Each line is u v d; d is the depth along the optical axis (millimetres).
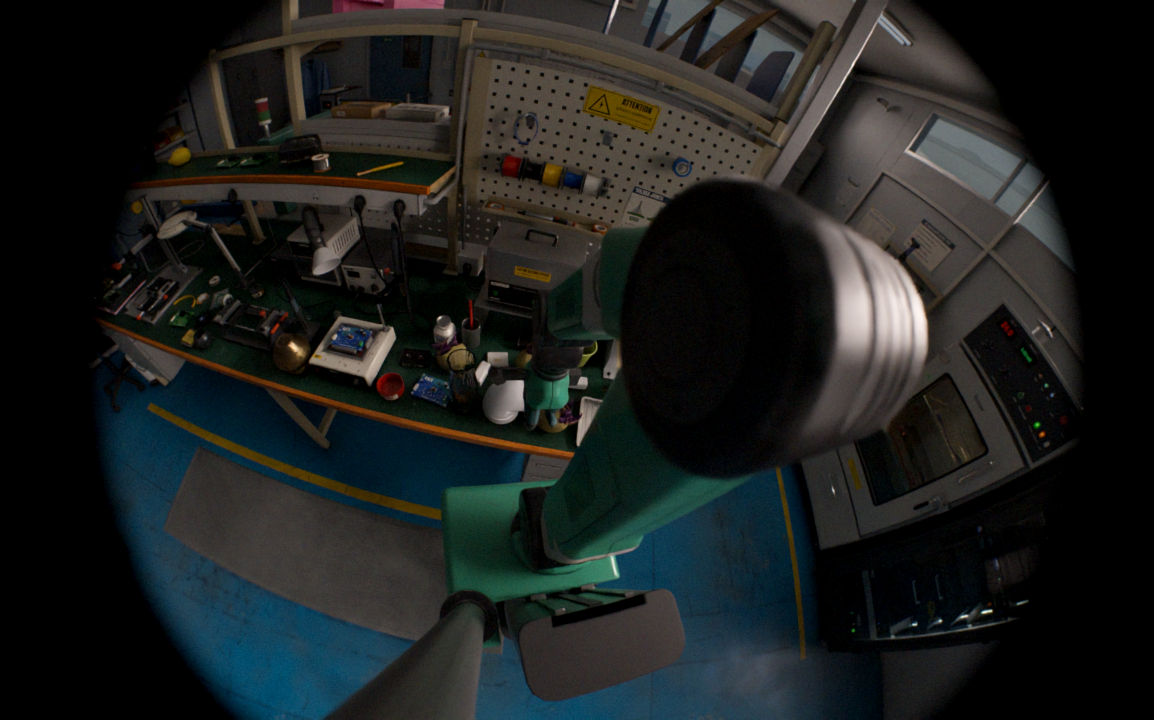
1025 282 858
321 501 1137
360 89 2489
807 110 601
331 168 649
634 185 859
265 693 537
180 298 668
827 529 1559
